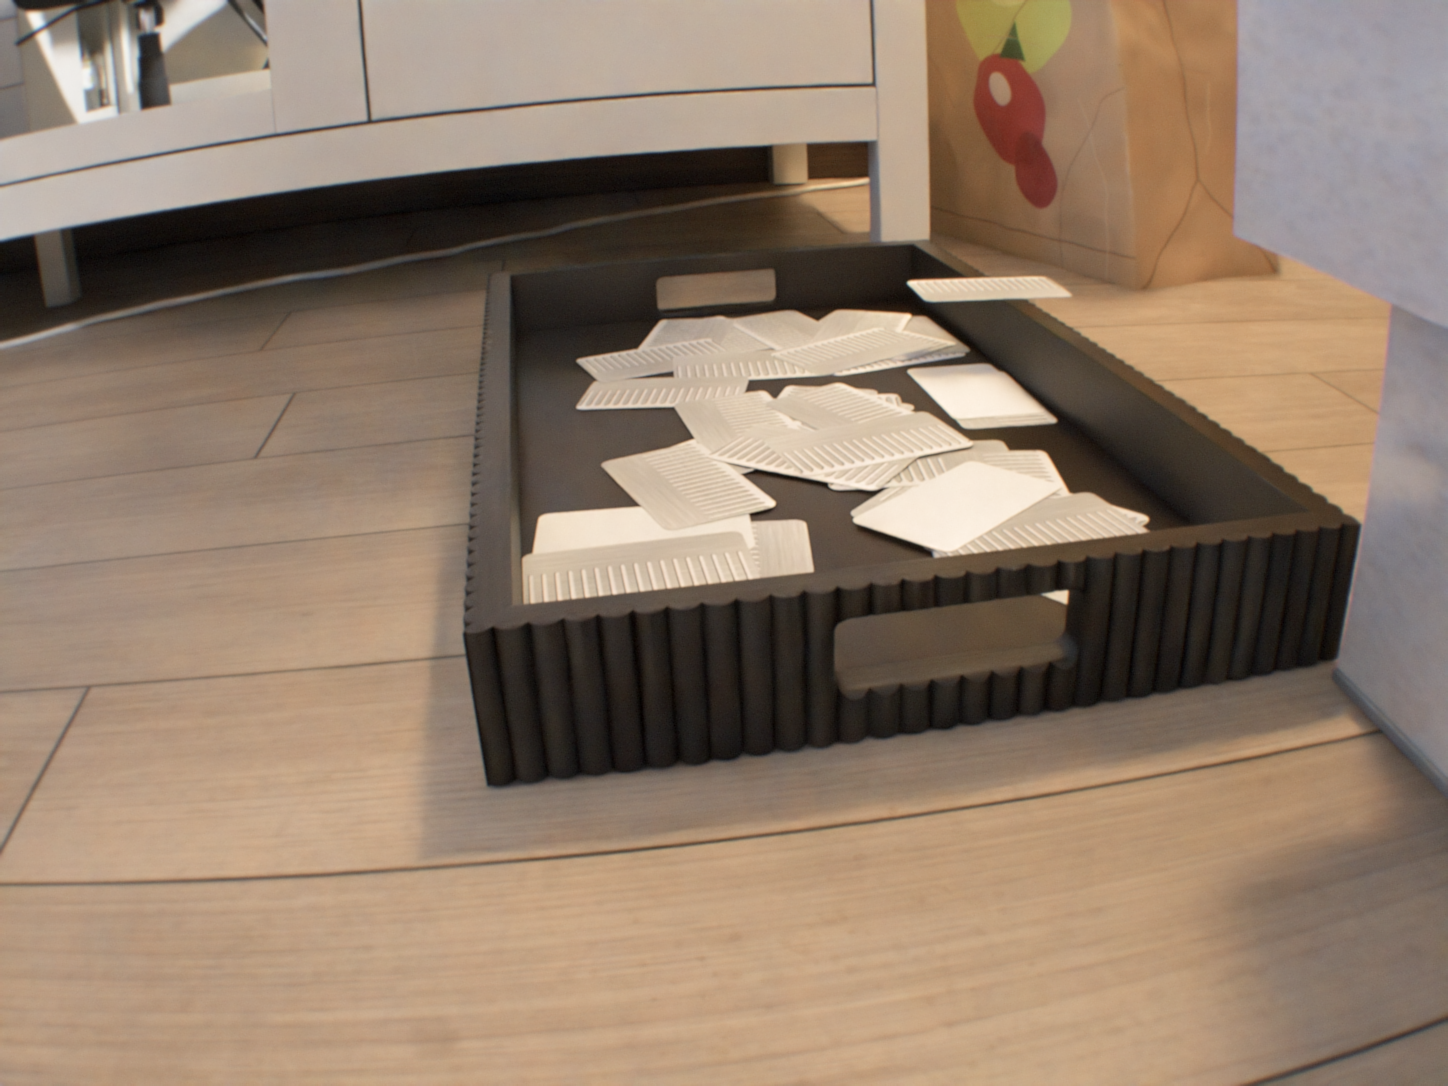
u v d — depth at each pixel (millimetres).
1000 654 402
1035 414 627
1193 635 401
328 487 626
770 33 910
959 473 552
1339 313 875
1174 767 370
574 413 661
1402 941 285
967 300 745
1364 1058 251
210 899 331
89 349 960
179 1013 288
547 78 903
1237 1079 253
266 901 331
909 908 322
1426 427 341
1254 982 281
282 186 907
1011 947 304
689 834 357
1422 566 350
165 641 478
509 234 1261
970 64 1032
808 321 806
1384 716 374
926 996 291
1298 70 300
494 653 364
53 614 504
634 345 777
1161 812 350
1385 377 361
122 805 373
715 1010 291
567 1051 280
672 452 594
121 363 904
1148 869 327
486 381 585
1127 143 905
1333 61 282
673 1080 271
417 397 758
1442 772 342
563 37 892
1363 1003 268
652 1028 286
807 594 372
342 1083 269
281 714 425
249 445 696
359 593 511
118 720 422
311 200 1433
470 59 890
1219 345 794
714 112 930
